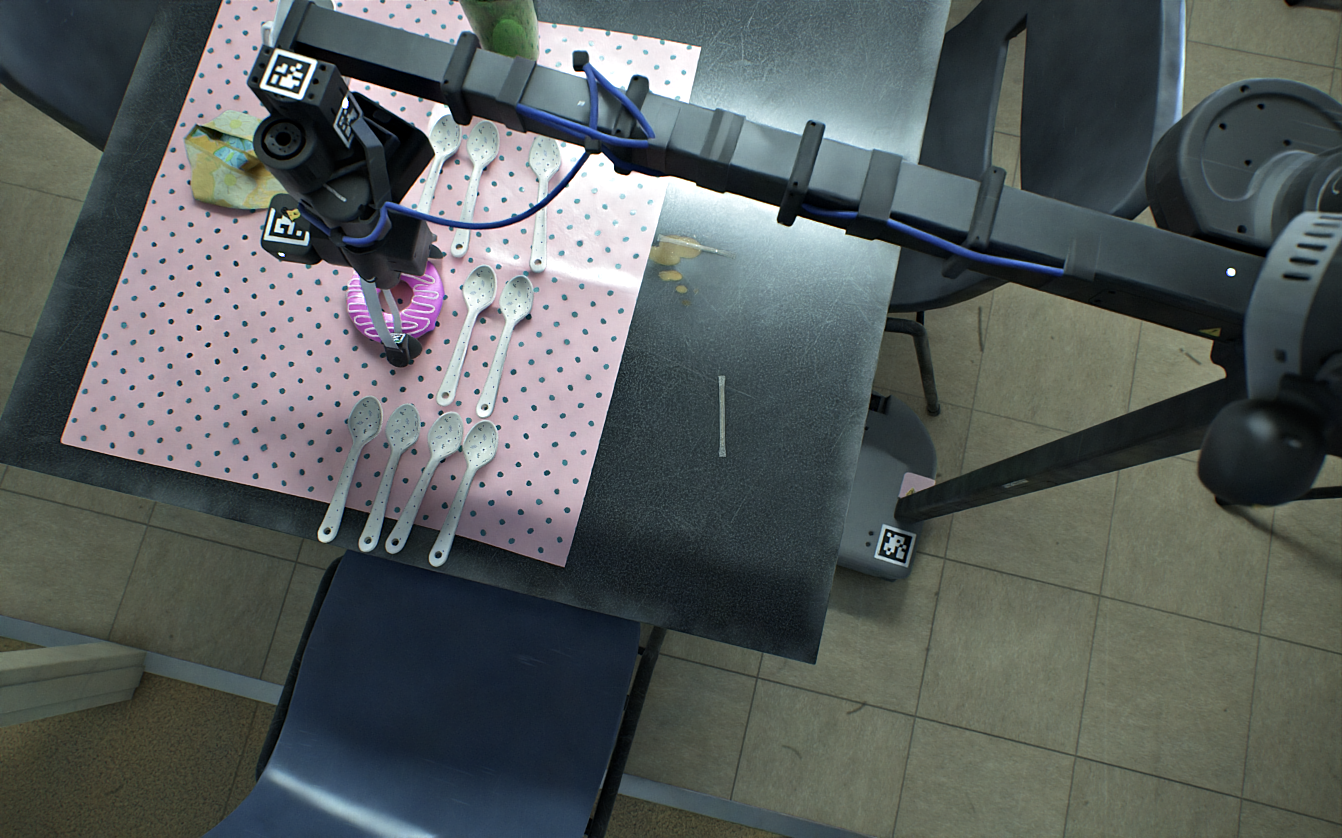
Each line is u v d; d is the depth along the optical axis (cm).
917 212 55.7
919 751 155.6
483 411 89.3
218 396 90.7
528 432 90.1
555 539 88.2
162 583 160.3
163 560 161.0
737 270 93.4
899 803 154.0
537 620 114.5
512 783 112.5
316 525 88.5
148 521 162.3
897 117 96.6
